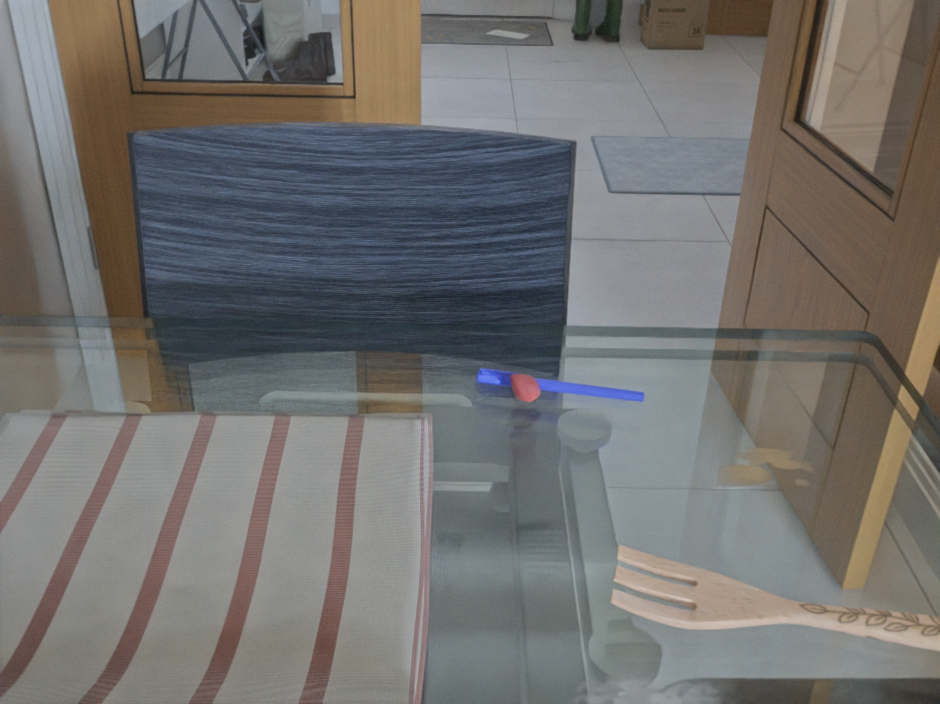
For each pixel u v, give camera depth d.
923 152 1.393
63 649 0.580
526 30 5.377
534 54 4.935
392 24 1.912
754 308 2.027
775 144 1.892
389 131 1.029
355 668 0.569
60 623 0.598
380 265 1.076
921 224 1.404
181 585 0.628
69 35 1.922
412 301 1.087
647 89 4.419
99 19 1.907
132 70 1.959
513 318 1.070
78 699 0.531
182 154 1.009
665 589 0.631
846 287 1.632
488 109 4.103
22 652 0.578
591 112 4.097
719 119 4.049
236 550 0.657
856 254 1.594
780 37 1.853
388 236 1.065
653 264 2.823
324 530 0.675
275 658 0.576
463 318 1.084
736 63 4.862
